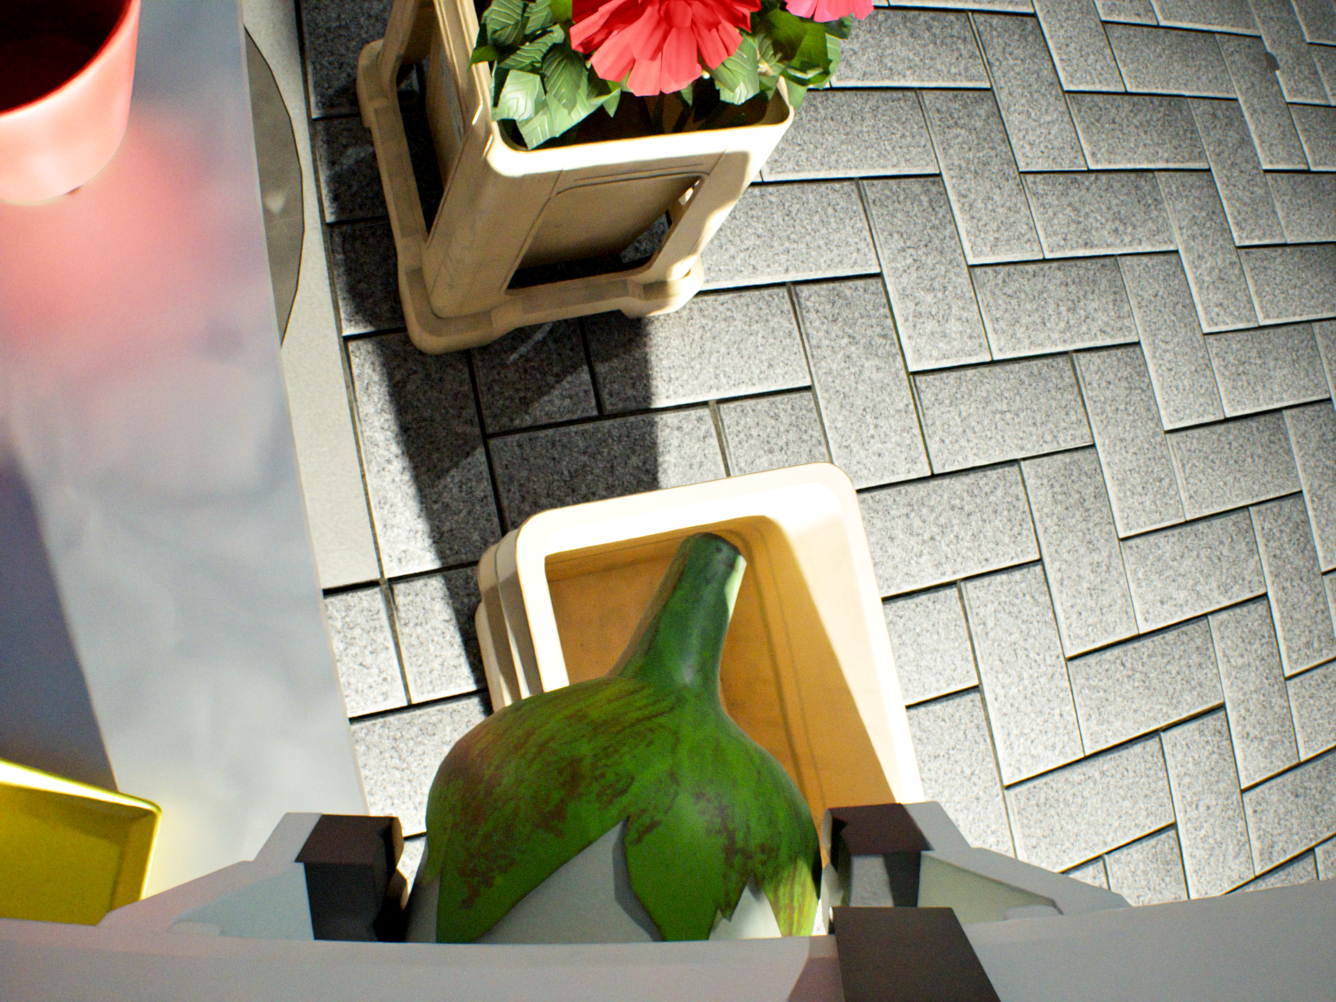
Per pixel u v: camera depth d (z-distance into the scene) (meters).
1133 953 0.081
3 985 0.072
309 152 0.950
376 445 0.930
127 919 0.098
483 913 0.113
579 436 0.992
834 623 0.678
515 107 0.612
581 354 1.005
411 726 0.904
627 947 0.087
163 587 0.385
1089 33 1.296
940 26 1.213
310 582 0.403
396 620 0.916
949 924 0.086
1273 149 1.382
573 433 0.991
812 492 0.657
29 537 0.370
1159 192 1.287
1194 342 1.262
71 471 0.379
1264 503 1.267
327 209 0.948
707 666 0.139
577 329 1.008
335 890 0.118
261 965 0.080
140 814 0.358
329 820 0.129
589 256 0.971
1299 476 1.298
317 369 0.924
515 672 0.713
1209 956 0.080
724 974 0.081
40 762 0.359
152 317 0.397
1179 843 1.150
